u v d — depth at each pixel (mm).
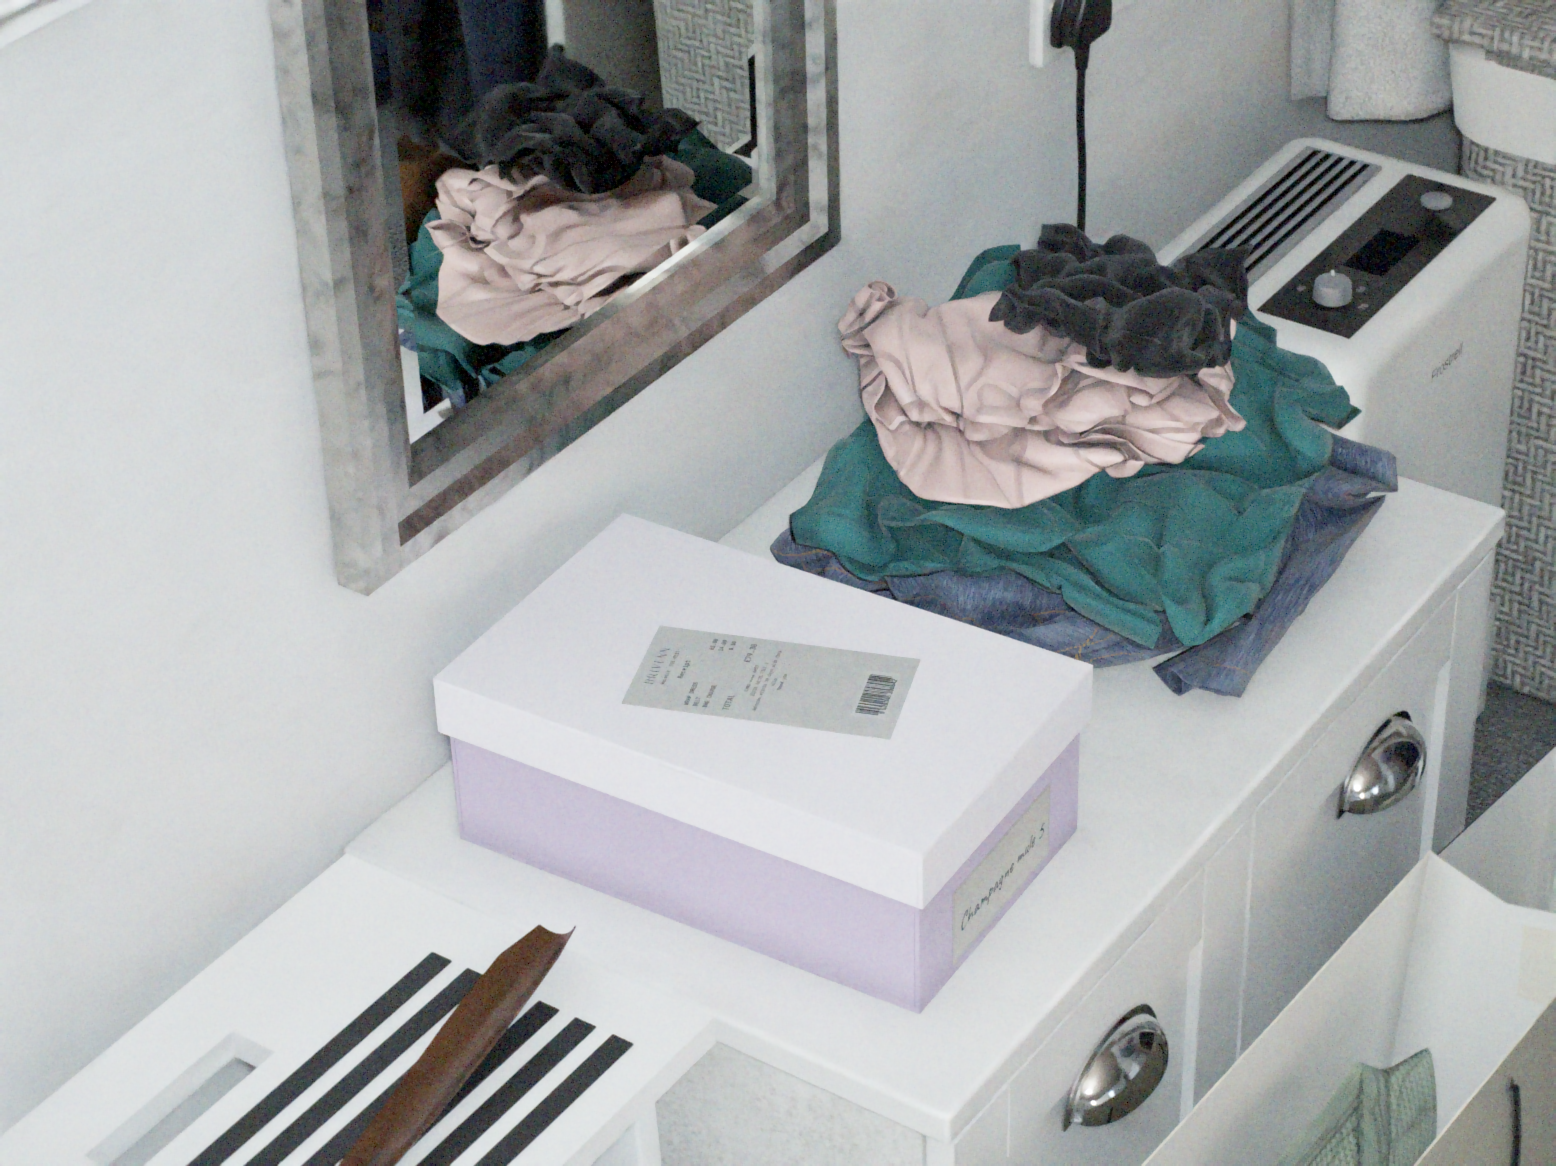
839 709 1896
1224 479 2129
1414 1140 2054
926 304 2178
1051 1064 1898
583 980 1847
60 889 1797
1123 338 2061
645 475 2148
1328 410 2202
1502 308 2497
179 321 1737
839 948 1870
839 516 2095
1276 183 2504
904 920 1832
